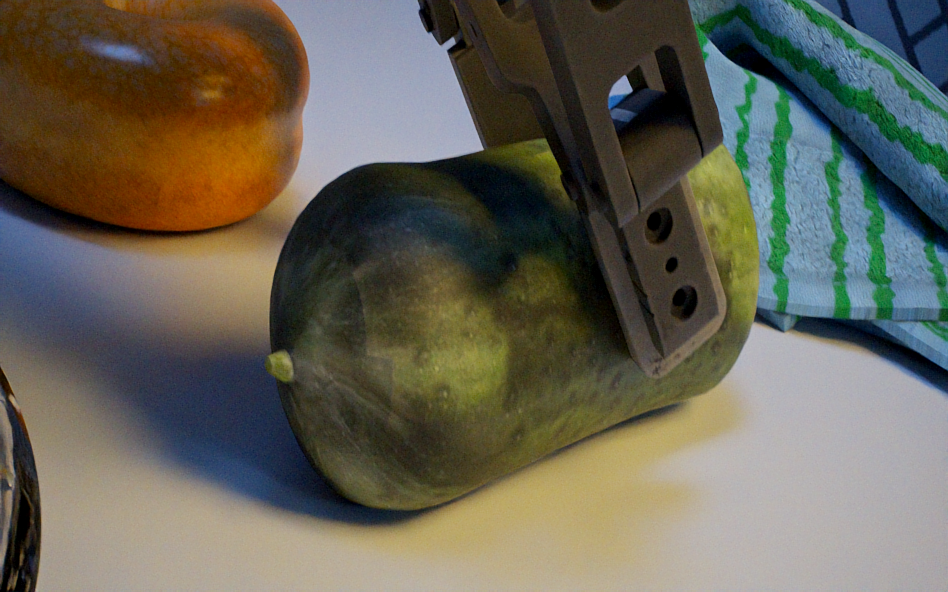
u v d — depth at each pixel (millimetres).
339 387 314
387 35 623
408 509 330
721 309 360
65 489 315
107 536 306
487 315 323
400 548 326
